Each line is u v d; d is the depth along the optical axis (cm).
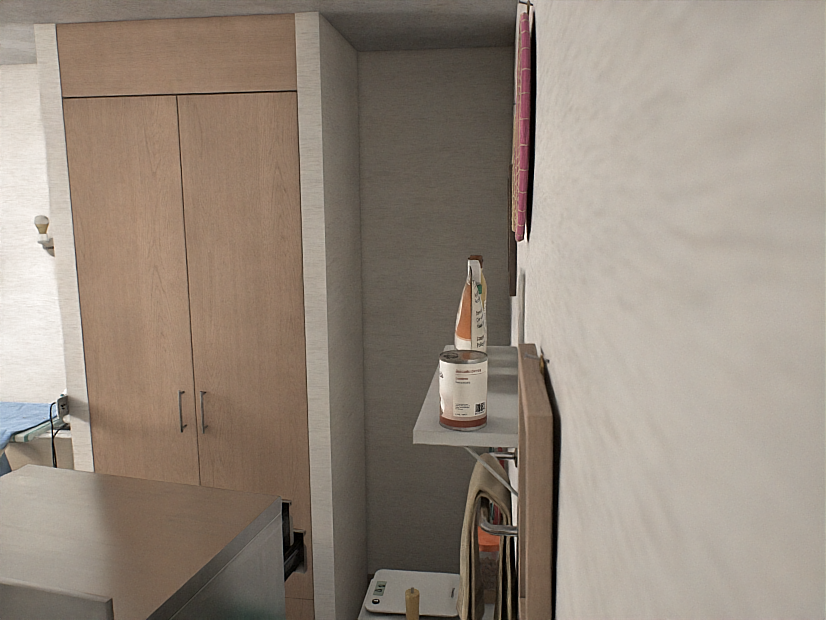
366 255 287.7
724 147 13.2
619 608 23.7
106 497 168.8
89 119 231.9
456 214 280.0
